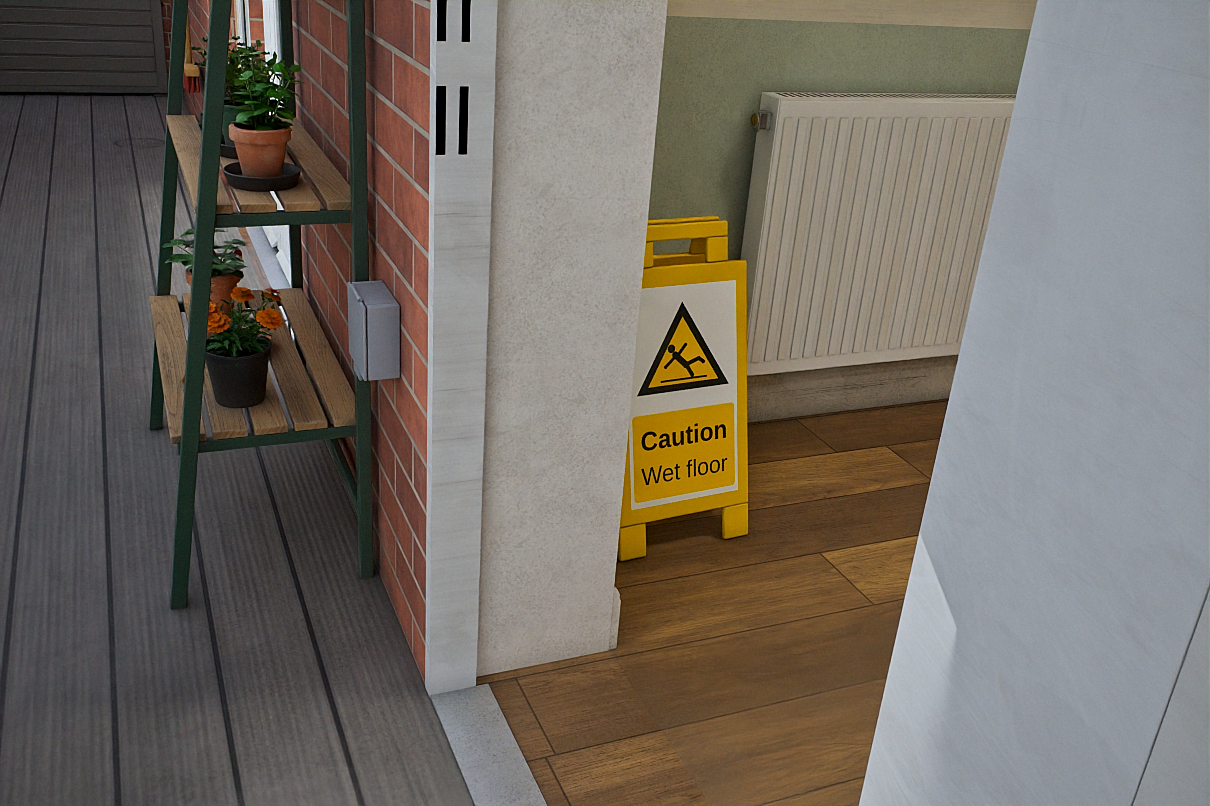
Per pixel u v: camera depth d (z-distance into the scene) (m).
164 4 6.051
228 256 2.151
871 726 1.689
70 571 1.894
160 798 1.454
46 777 1.472
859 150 2.343
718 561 2.077
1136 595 0.310
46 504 2.080
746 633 1.879
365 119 1.615
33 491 2.118
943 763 0.413
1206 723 0.286
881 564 2.111
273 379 2.658
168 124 2.076
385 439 1.788
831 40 2.323
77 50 5.407
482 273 1.422
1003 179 0.366
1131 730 0.313
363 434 1.822
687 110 2.261
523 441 1.580
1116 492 0.316
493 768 1.543
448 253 1.393
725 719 1.678
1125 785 0.316
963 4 2.413
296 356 2.039
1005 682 0.372
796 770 1.591
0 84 5.340
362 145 1.629
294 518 2.101
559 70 1.377
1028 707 0.360
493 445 1.563
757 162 2.317
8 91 5.369
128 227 3.643
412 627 1.741
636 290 1.550
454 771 1.538
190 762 1.516
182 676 1.673
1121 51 0.309
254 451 2.327
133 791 1.462
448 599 1.612
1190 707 0.291
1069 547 0.338
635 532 2.047
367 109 1.662
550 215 1.453
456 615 1.629
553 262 1.482
